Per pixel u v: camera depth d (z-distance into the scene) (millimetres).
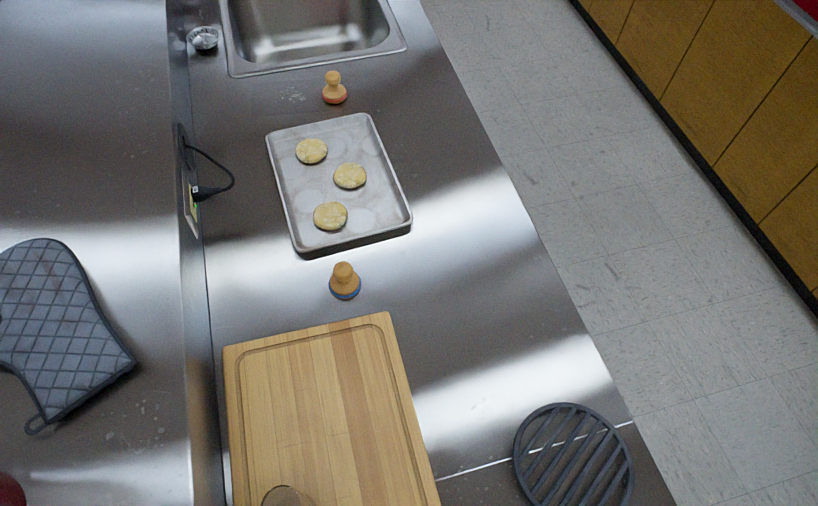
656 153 2406
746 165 2046
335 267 898
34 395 666
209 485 694
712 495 1614
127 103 989
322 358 827
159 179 888
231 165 1103
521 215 1043
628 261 2079
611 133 2472
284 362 822
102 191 871
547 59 2768
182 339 729
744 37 1934
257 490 721
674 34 2261
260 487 723
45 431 658
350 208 1044
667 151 2414
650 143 2440
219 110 1194
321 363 822
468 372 863
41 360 681
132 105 986
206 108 1197
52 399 654
